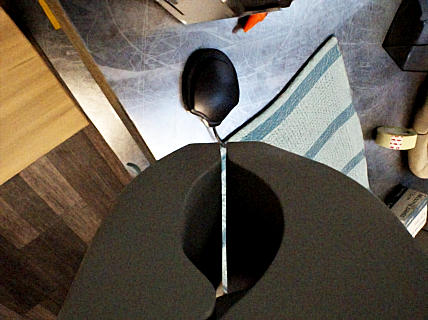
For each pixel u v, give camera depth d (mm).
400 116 486
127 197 70
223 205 323
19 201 1030
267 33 290
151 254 54
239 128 308
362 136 430
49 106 290
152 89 245
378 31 384
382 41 396
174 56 246
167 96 254
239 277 111
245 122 310
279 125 332
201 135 285
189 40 249
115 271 51
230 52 274
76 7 198
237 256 108
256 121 311
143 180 78
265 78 306
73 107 303
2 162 283
